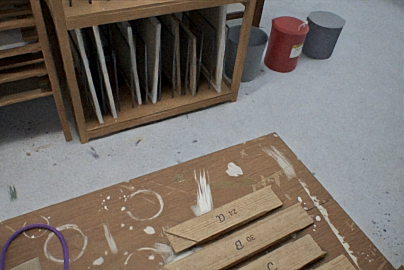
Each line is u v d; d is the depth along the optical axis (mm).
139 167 1883
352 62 2777
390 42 3058
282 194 734
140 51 2159
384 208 1816
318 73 2631
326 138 2149
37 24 1470
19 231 622
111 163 1887
